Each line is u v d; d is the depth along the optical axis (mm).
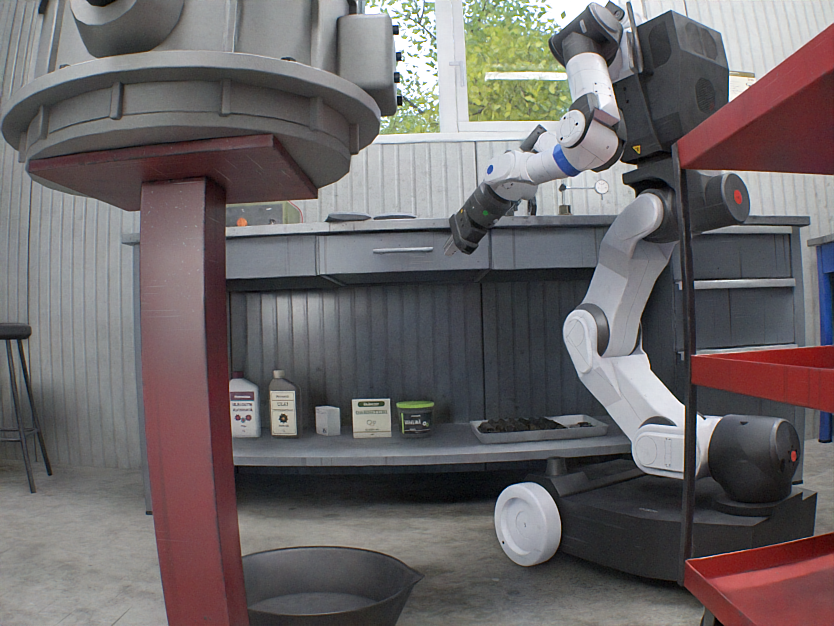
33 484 2087
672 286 2012
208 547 612
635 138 1481
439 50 2798
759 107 731
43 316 2716
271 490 2394
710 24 2748
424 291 2708
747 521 1181
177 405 618
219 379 654
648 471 1460
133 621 1168
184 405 618
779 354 1020
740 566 1005
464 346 2698
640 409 1540
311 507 2158
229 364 2702
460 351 2698
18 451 2692
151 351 620
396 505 2177
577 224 1983
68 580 1343
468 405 2689
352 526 1936
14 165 2746
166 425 617
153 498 614
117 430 2694
